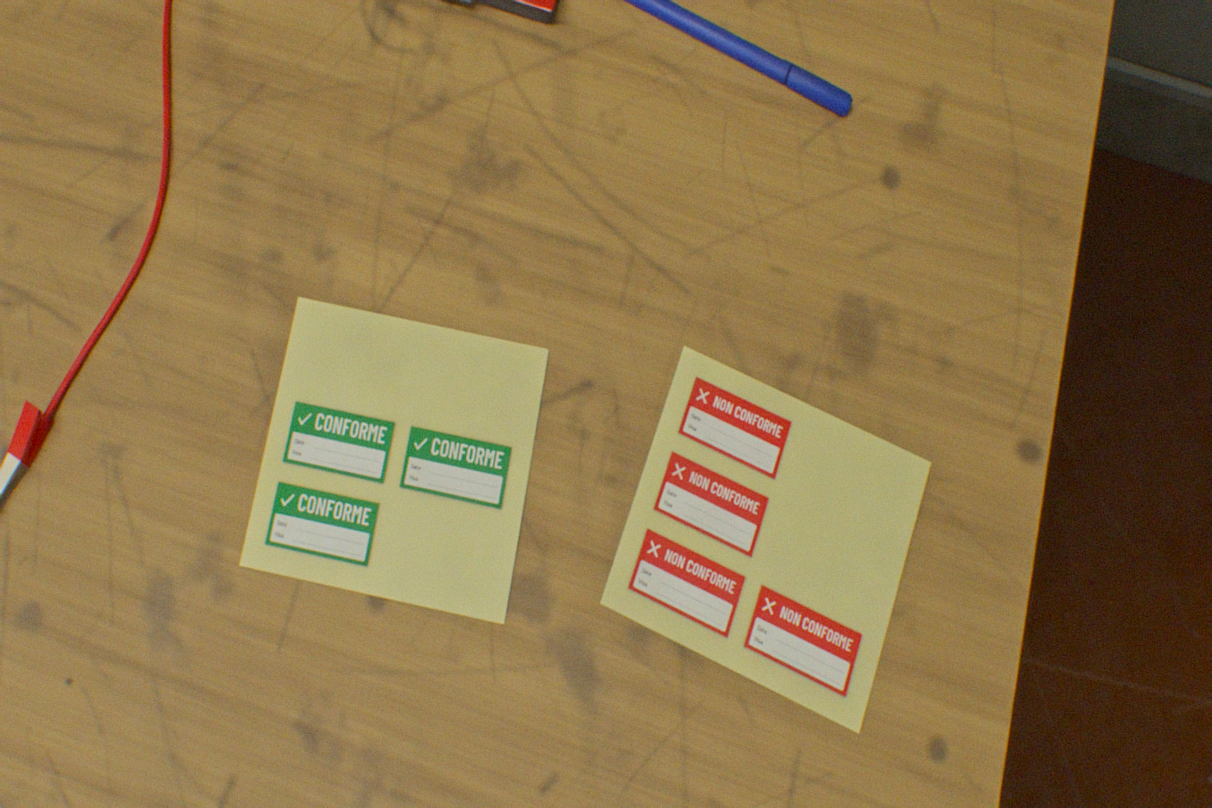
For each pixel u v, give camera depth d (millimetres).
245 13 667
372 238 633
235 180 641
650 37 663
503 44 662
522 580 588
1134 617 1443
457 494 597
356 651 580
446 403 609
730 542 591
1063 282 627
